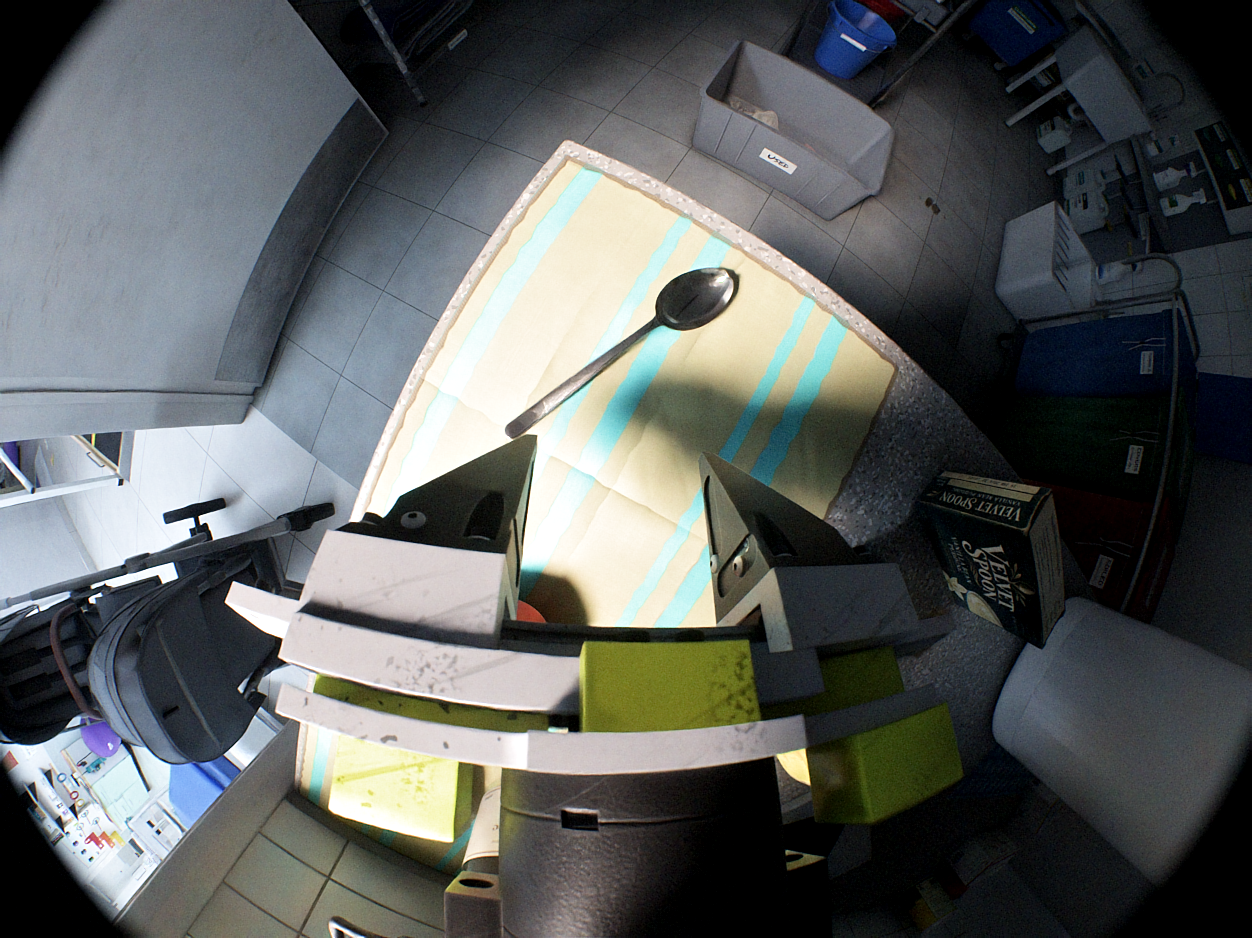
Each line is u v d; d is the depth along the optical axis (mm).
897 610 81
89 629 309
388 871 206
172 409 681
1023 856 338
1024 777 281
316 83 562
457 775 62
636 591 208
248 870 108
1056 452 743
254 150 537
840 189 891
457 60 947
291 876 135
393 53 673
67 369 261
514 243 188
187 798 532
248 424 1039
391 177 992
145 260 395
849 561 93
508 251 188
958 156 1066
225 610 537
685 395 200
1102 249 817
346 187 950
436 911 189
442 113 975
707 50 990
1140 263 564
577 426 199
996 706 237
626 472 202
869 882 275
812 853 226
